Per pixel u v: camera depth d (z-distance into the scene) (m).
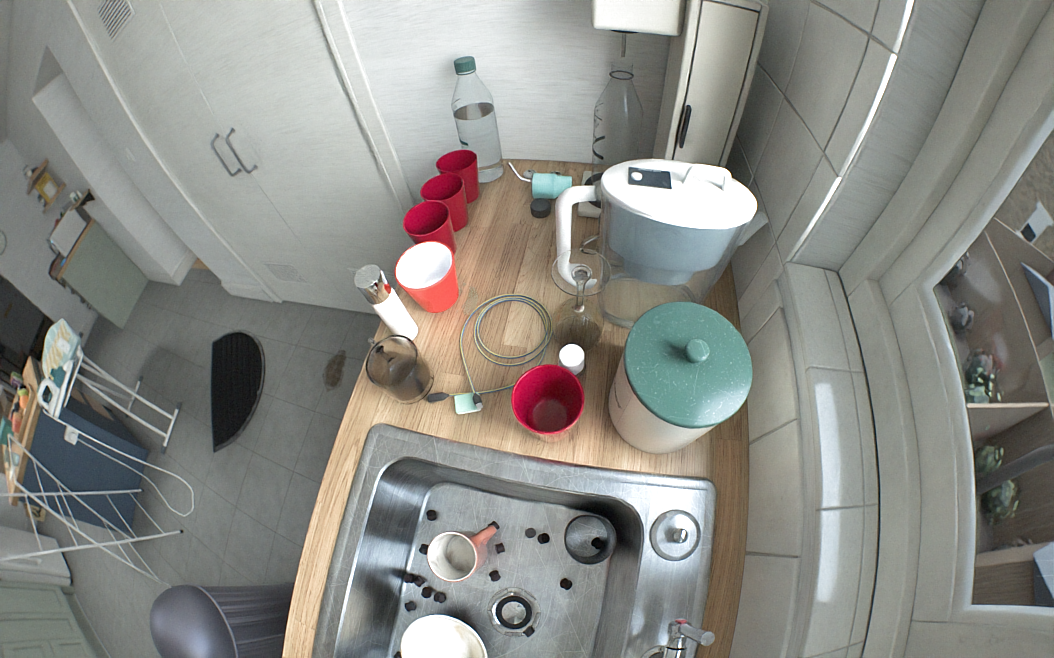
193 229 1.345
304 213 1.123
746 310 0.514
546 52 0.578
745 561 0.350
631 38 0.521
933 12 0.088
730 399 0.324
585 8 0.490
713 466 0.429
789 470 0.318
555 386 0.467
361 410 0.514
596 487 0.432
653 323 0.377
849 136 0.245
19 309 1.909
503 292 0.608
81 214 1.423
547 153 0.785
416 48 0.598
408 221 0.604
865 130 0.222
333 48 0.582
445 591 0.502
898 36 0.131
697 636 0.231
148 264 1.933
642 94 0.613
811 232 0.345
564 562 0.520
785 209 0.398
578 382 0.417
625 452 0.454
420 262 0.592
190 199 1.130
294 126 0.795
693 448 0.446
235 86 0.669
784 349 0.381
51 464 0.581
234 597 0.669
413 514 0.555
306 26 0.544
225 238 1.367
